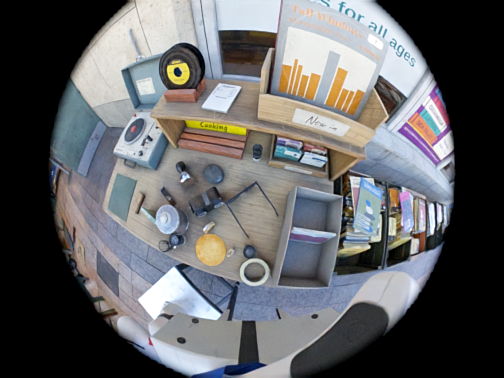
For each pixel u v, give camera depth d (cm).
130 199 51.7
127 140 53.4
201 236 48.4
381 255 51.7
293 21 21.1
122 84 83.2
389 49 35.7
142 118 58.6
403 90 53.4
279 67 32.9
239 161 60.2
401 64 37.6
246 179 57.4
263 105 33.3
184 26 50.9
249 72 108.5
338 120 30.4
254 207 53.3
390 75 52.2
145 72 47.9
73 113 72.7
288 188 56.3
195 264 44.4
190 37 62.1
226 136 60.3
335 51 24.2
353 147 36.2
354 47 20.7
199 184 56.1
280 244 45.0
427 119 51.6
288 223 42.8
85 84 63.6
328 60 27.0
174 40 54.1
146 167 58.4
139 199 49.6
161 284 48.6
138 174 57.0
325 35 21.6
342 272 54.8
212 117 38.6
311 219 51.4
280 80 36.1
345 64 25.9
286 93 39.0
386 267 46.2
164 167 58.6
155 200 52.8
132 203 51.4
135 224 47.9
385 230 56.3
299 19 20.2
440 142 50.8
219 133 60.9
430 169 80.3
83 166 120.5
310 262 45.0
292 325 6.2
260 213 52.5
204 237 48.2
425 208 58.3
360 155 35.5
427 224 50.7
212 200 44.4
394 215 64.8
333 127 33.0
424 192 115.0
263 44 140.0
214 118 38.5
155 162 55.6
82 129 104.8
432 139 60.6
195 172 58.0
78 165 107.3
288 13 19.5
